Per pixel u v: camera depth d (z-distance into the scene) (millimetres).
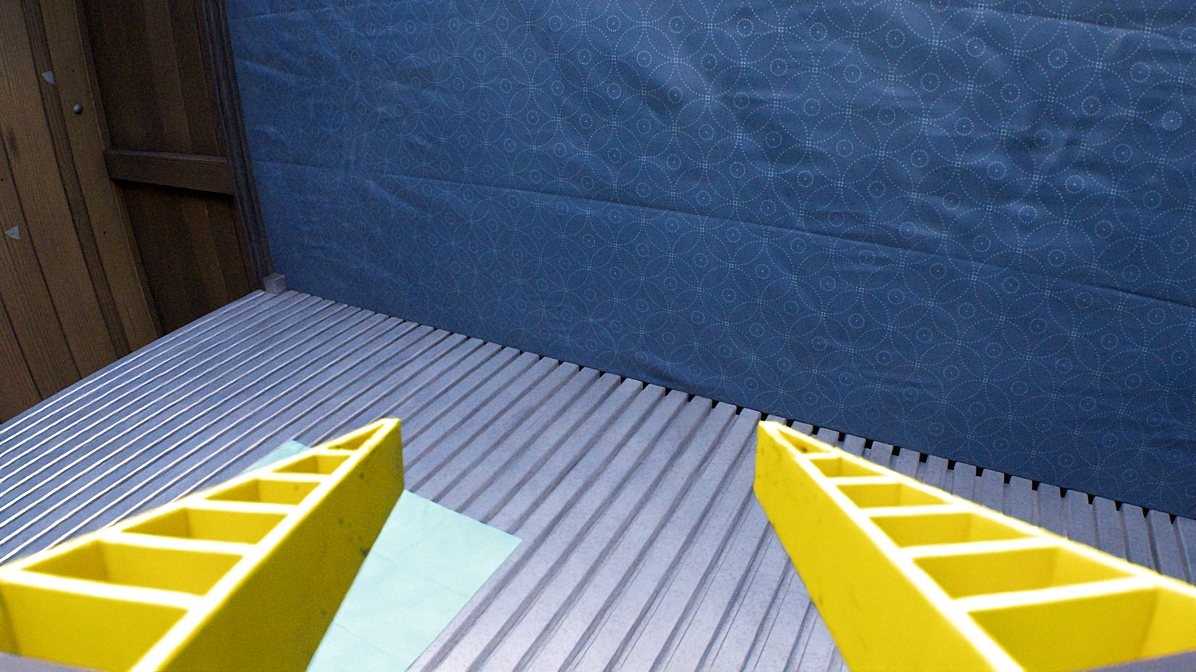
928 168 608
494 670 508
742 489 693
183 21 1183
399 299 1030
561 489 698
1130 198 530
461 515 662
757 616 551
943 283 648
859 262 680
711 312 788
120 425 793
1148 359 576
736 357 798
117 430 783
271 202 1083
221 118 1011
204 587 83
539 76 756
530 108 780
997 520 96
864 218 658
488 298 942
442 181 890
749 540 629
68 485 691
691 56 667
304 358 942
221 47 956
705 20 644
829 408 769
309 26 881
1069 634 73
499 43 760
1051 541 87
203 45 1182
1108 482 644
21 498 663
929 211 625
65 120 1376
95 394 858
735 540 630
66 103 1366
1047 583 87
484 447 761
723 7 631
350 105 908
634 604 566
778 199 692
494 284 925
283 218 1085
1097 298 580
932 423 716
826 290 710
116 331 1638
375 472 131
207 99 1242
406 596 572
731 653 520
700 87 678
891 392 724
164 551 81
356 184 968
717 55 655
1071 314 598
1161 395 582
